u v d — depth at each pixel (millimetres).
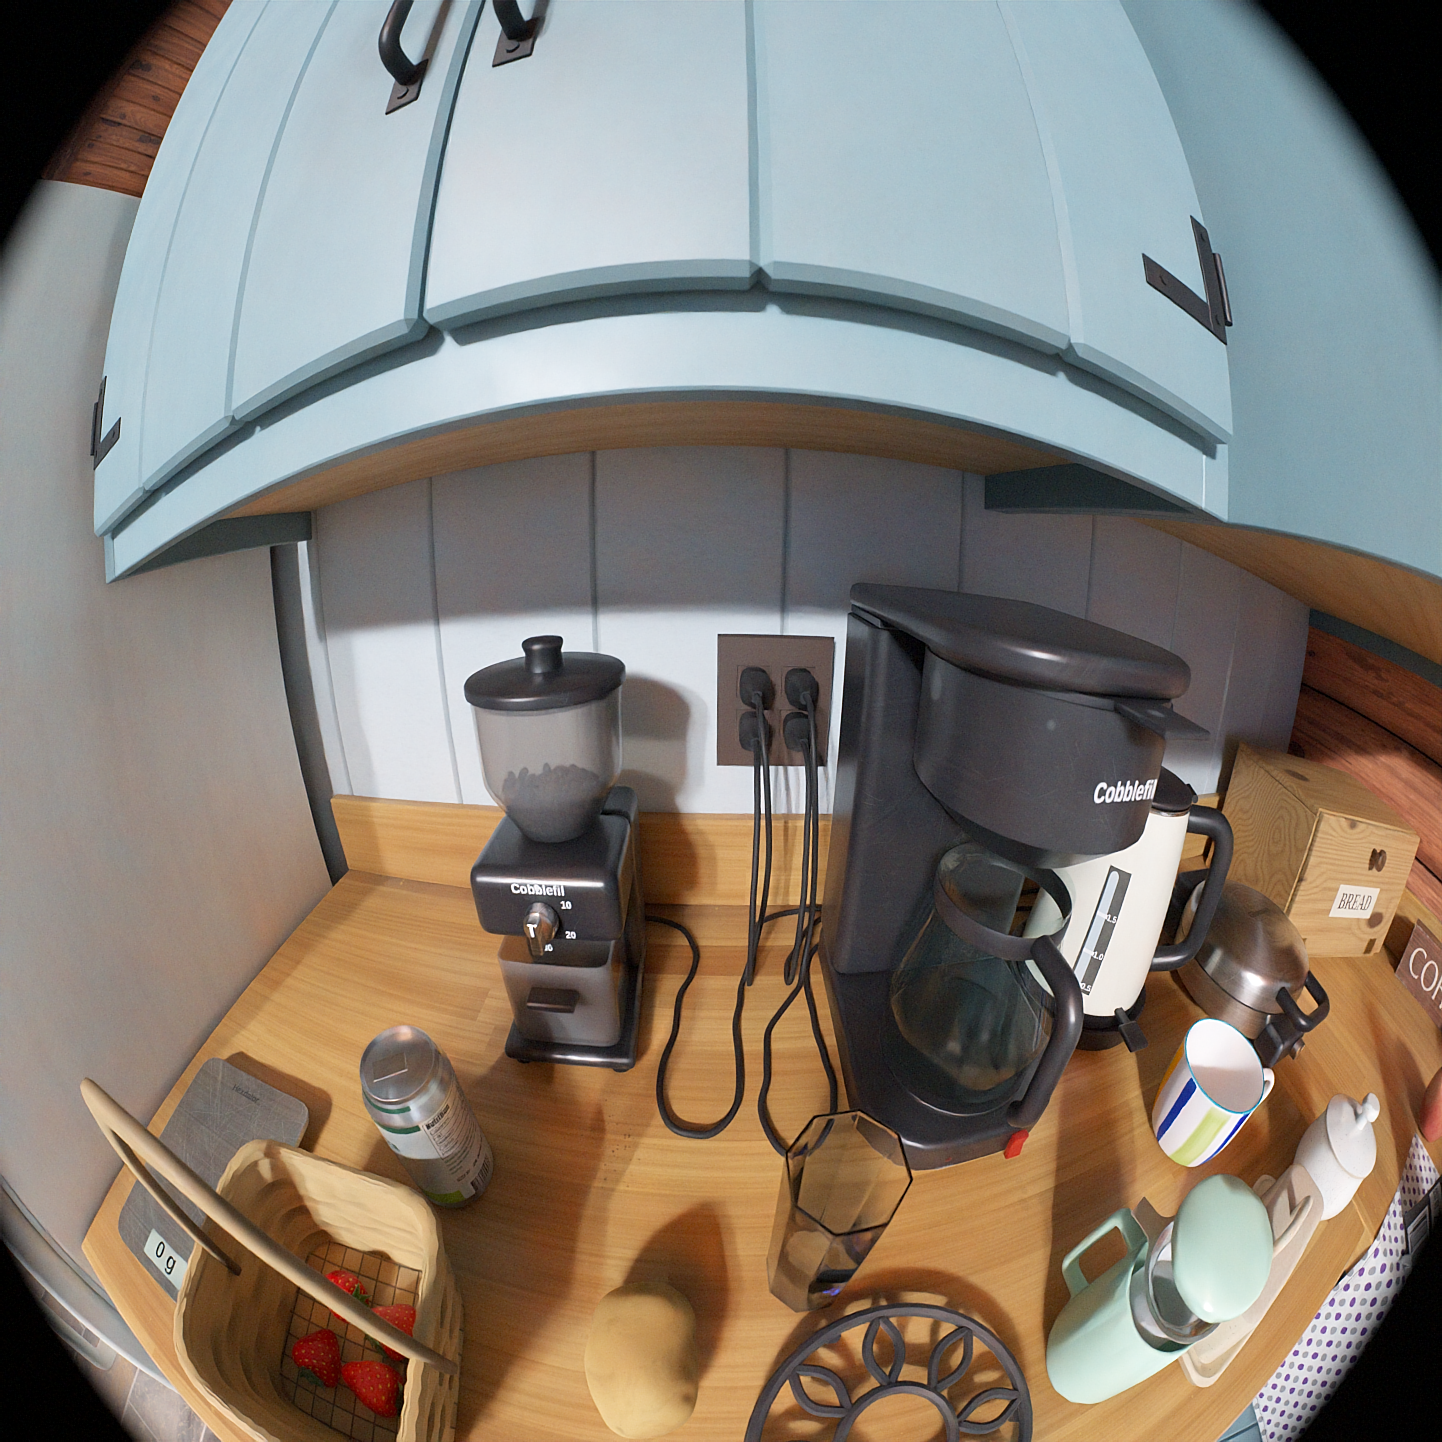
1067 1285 152
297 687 516
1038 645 173
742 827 538
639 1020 404
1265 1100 185
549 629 497
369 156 98
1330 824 247
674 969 480
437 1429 83
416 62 79
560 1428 122
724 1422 136
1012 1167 259
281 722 456
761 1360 171
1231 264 89
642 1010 431
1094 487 270
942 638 214
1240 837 445
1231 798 483
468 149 106
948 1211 243
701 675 511
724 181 118
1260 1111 181
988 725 211
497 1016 406
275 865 435
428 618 492
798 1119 330
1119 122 76
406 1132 200
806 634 496
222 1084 226
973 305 130
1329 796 280
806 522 463
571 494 456
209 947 307
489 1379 139
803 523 463
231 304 110
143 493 138
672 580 482
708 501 458
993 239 118
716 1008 435
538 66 93
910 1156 268
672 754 537
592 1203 264
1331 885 250
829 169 114
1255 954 253
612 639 500
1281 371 86
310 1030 335
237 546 330
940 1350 149
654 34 89
